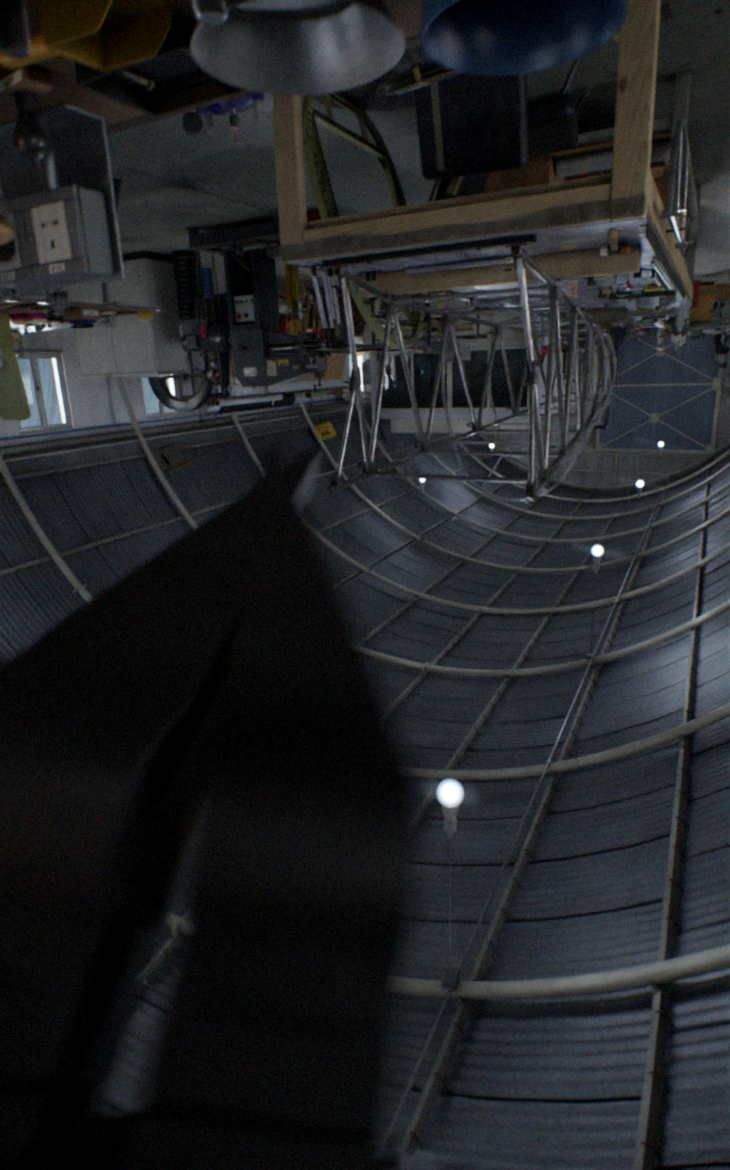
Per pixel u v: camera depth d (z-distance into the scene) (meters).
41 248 0.757
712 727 5.226
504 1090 3.194
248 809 0.054
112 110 0.709
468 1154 2.982
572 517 17.178
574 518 17.147
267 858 0.053
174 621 0.076
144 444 10.294
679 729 5.197
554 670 8.149
